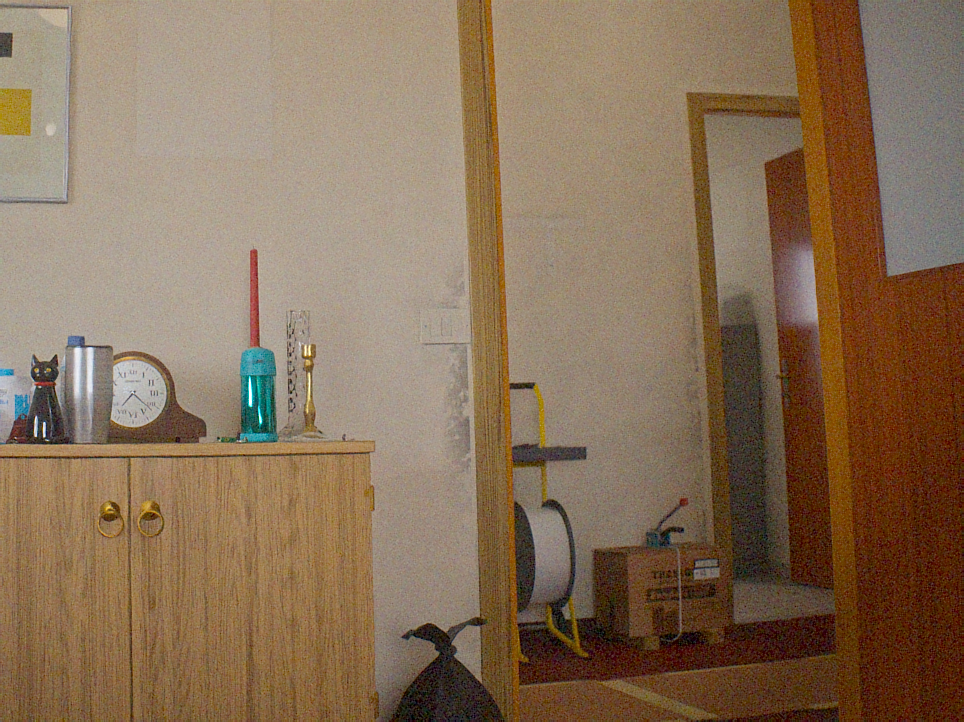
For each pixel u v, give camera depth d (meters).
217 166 3.056
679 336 5.385
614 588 4.868
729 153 7.432
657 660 4.456
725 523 5.241
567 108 5.501
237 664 2.406
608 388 5.277
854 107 3.268
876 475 3.102
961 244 2.916
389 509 2.964
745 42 5.741
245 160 3.072
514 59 5.501
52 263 2.935
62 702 2.330
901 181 3.118
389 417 3.010
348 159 3.121
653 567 4.786
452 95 3.207
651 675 4.170
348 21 3.195
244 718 2.386
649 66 5.620
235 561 2.447
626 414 5.269
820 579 6.091
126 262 2.968
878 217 3.172
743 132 7.286
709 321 5.413
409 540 2.958
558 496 5.142
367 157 3.131
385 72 3.186
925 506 2.935
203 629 2.408
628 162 5.505
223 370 2.959
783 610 5.453
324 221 3.078
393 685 2.880
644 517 5.192
